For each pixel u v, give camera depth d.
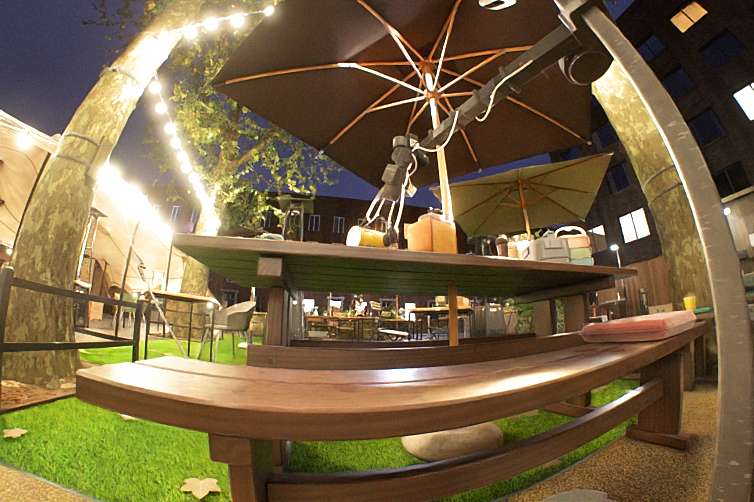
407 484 0.366
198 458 0.680
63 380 0.837
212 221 5.387
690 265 1.180
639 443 0.570
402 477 0.370
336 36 1.193
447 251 0.838
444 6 1.050
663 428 0.514
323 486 0.339
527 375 0.409
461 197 3.260
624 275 0.999
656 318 0.494
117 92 1.232
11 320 0.640
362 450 0.933
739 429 0.095
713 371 0.817
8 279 0.483
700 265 1.103
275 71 1.373
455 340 1.079
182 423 0.232
